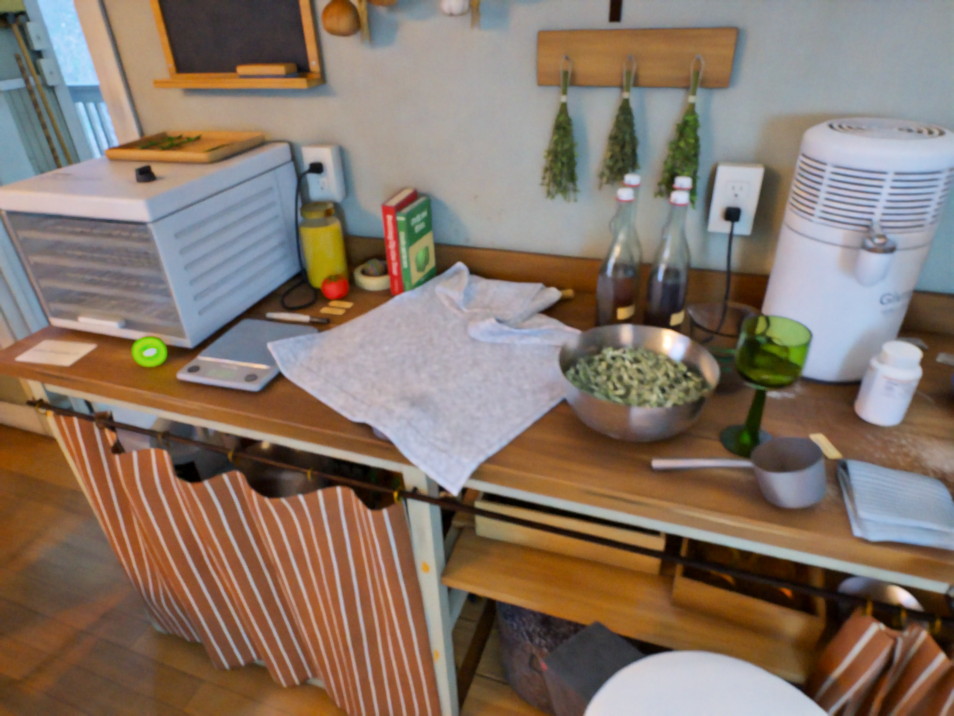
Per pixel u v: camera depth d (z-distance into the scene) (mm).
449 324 1172
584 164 1168
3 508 2075
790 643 952
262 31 1244
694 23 990
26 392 2302
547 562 1107
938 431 853
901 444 833
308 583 1169
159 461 1133
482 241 1327
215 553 1166
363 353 1092
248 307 1256
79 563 1858
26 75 2704
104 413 1251
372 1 1058
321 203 1315
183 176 1092
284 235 1335
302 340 1109
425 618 1147
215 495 1073
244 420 967
